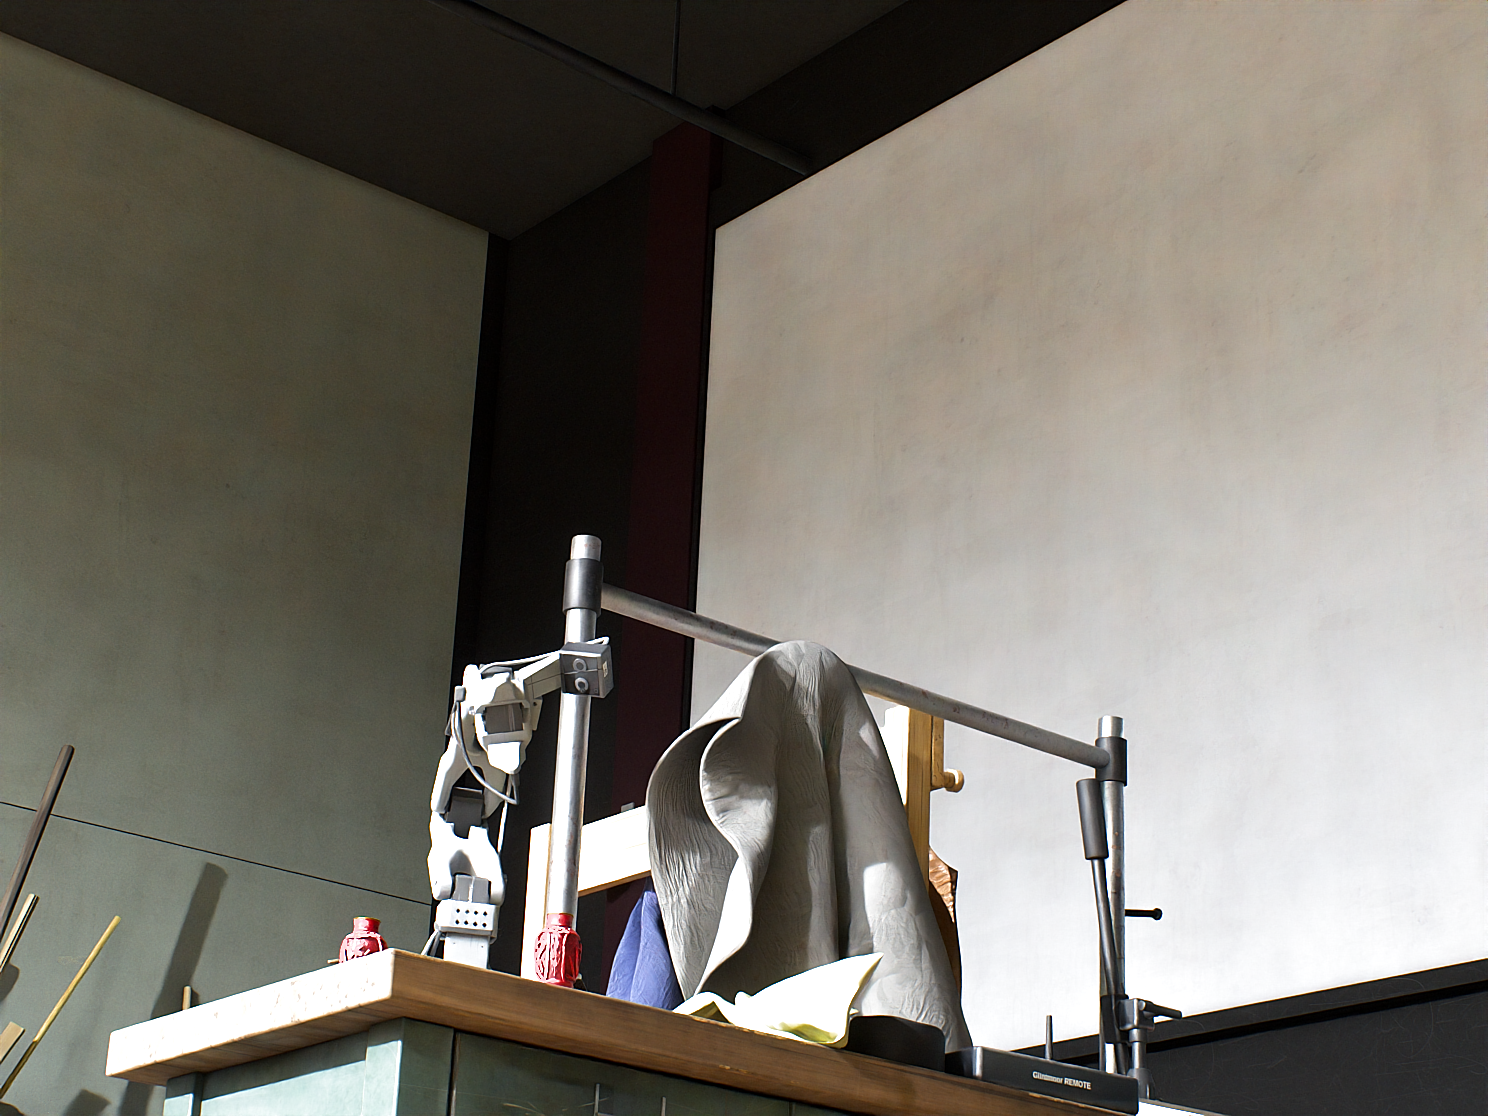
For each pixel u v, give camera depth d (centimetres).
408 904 796.1
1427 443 563.1
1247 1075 559.8
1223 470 606.1
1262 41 632.7
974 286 690.4
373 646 811.4
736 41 772.6
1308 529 582.1
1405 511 562.9
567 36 774.1
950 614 664.3
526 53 783.1
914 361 701.2
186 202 809.9
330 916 778.6
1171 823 590.3
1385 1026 536.4
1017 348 671.2
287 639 793.2
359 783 796.1
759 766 327.6
